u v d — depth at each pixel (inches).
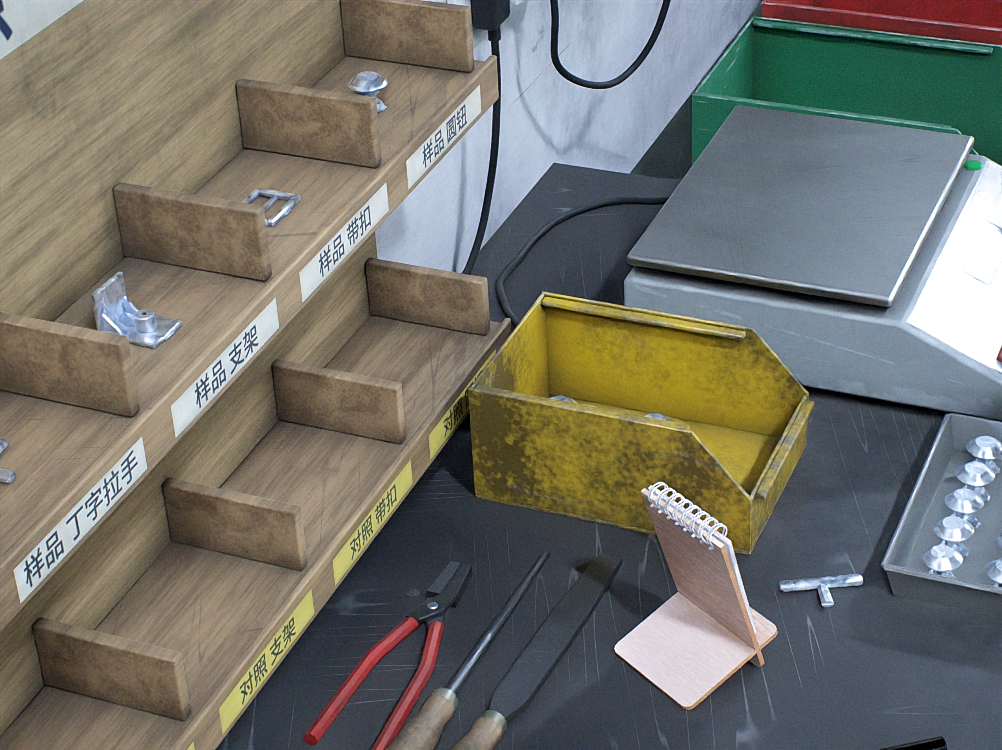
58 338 47.29
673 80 98.05
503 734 55.74
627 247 76.99
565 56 84.40
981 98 86.62
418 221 73.80
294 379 62.53
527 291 74.72
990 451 63.46
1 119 48.15
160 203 52.53
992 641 57.90
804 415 63.96
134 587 57.23
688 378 66.37
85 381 47.67
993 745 54.52
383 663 58.35
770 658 57.75
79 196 51.64
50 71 49.60
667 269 67.74
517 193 82.13
